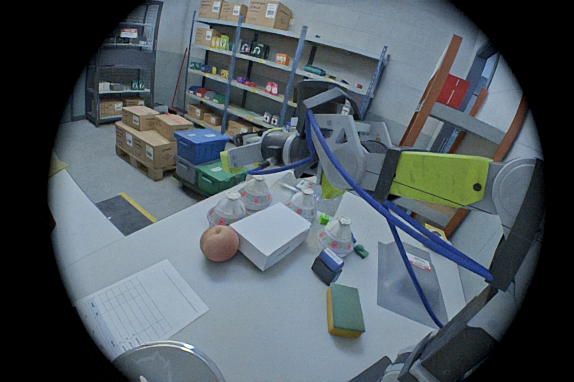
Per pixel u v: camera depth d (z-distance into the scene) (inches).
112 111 115.19
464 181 5.87
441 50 85.92
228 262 18.44
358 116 11.33
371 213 33.64
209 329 13.35
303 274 19.64
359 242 26.25
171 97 161.85
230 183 76.78
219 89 146.22
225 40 115.05
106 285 13.28
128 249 16.33
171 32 134.83
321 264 19.27
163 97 155.86
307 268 20.39
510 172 4.77
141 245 17.08
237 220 20.89
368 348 15.08
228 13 108.30
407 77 96.46
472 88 73.15
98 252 15.08
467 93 74.60
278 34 107.98
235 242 17.42
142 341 11.30
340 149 8.54
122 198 69.09
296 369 12.71
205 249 16.62
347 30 100.14
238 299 15.82
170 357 9.82
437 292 19.99
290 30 111.92
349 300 16.80
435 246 5.88
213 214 20.81
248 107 140.94
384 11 89.89
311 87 9.96
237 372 11.67
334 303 16.20
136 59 108.75
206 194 76.72
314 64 113.31
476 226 27.73
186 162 75.20
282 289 17.67
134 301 13.13
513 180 4.74
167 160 84.15
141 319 12.35
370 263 23.49
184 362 9.86
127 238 17.17
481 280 21.18
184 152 74.82
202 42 122.49
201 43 123.00
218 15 111.34
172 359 9.79
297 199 25.95
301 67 116.91
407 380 7.69
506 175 4.86
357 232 28.00
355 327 14.86
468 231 29.32
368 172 8.31
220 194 26.65
